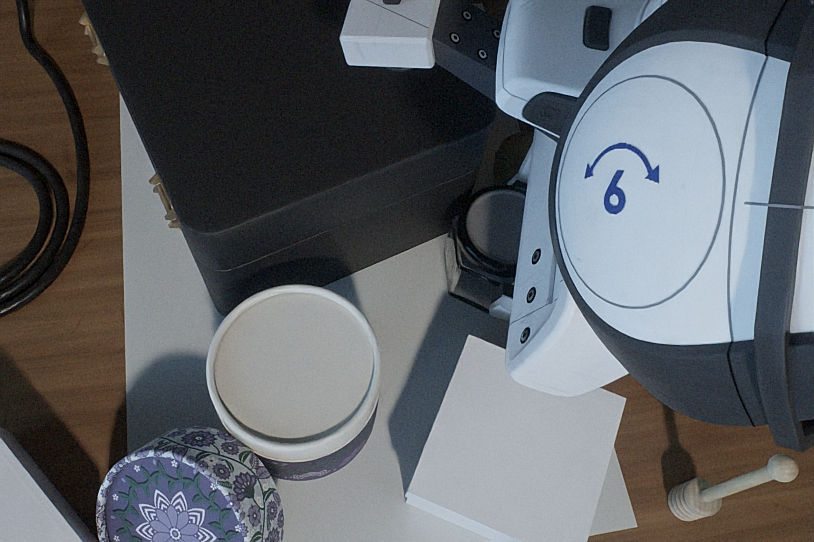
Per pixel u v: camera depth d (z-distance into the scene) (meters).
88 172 0.476
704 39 0.140
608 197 0.153
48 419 0.411
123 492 0.350
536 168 0.394
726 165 0.131
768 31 0.129
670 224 0.140
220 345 0.358
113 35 0.388
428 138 0.375
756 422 0.146
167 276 0.453
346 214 0.388
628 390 0.445
